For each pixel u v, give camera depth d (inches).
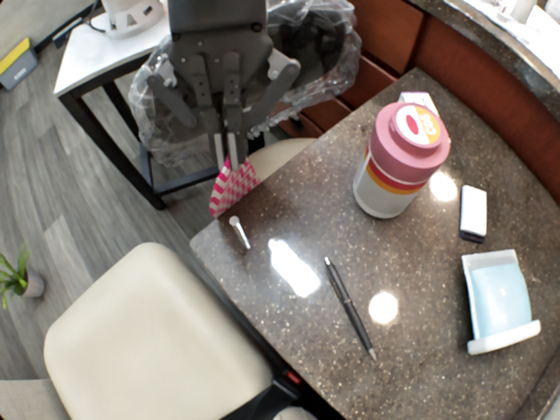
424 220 15.35
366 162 12.96
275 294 14.20
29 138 55.34
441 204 15.66
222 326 22.74
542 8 15.11
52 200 48.65
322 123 35.65
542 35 12.62
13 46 59.99
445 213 15.46
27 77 65.80
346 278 14.39
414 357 12.77
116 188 49.03
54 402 20.12
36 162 52.39
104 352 22.32
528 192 15.83
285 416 15.58
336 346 13.20
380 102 18.31
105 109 56.32
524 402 10.88
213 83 8.86
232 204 15.92
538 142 14.78
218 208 12.17
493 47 12.62
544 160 15.06
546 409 8.74
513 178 16.22
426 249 14.77
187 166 50.10
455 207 15.58
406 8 16.00
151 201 43.54
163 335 23.07
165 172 49.82
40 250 44.85
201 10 6.60
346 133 17.41
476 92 17.07
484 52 14.34
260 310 13.93
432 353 12.77
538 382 11.12
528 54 11.49
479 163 16.63
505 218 15.23
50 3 60.32
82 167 51.06
